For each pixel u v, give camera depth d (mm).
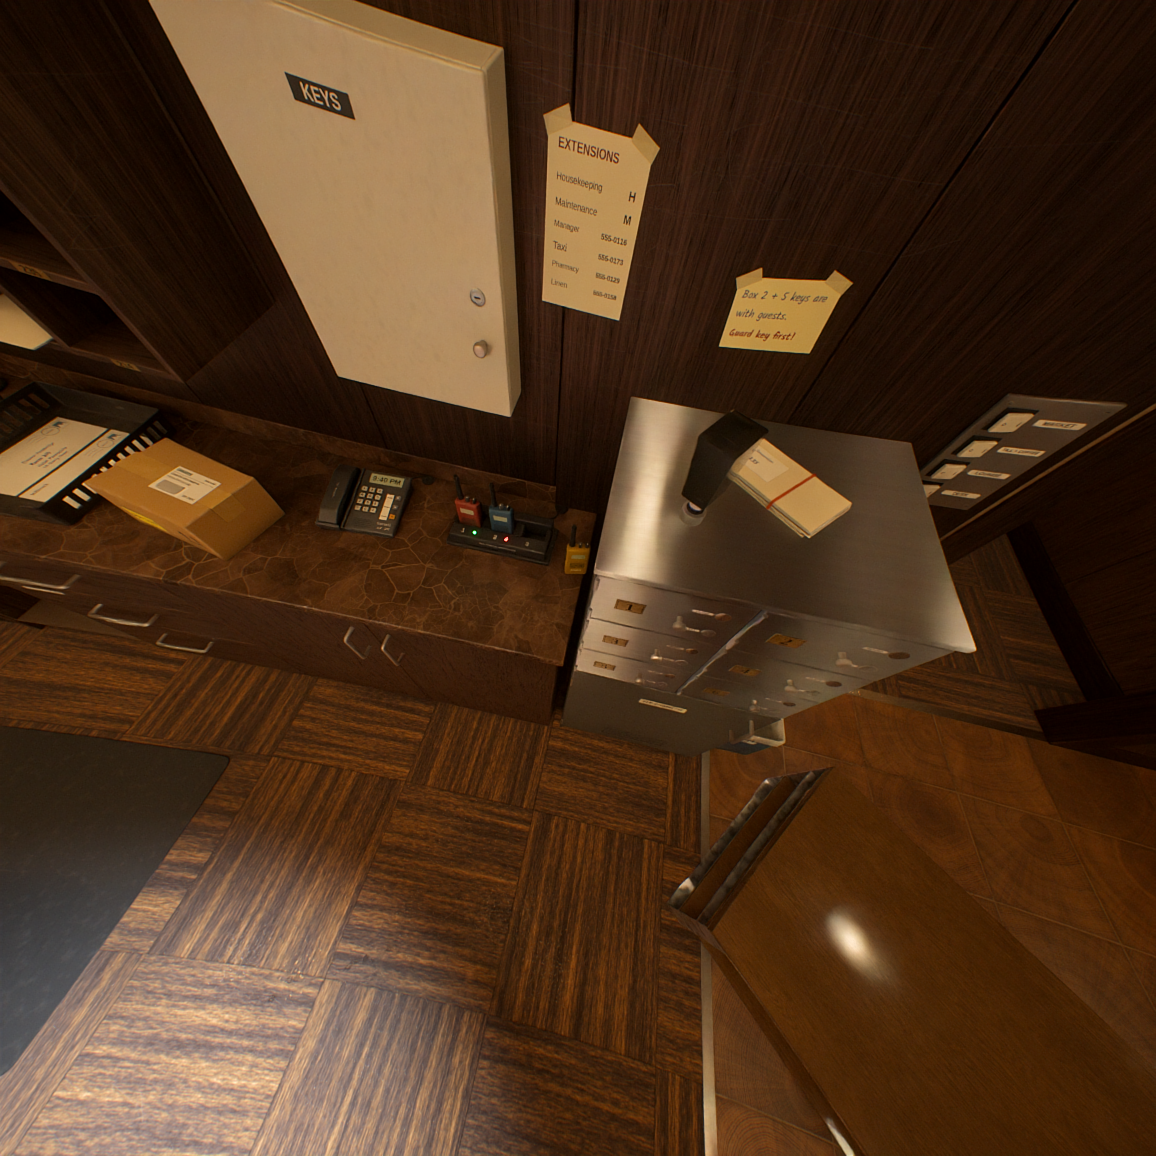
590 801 1623
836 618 632
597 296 731
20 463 1107
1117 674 1952
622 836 1576
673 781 1684
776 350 748
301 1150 1221
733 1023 1377
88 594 1227
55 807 1529
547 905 1463
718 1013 1383
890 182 579
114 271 643
